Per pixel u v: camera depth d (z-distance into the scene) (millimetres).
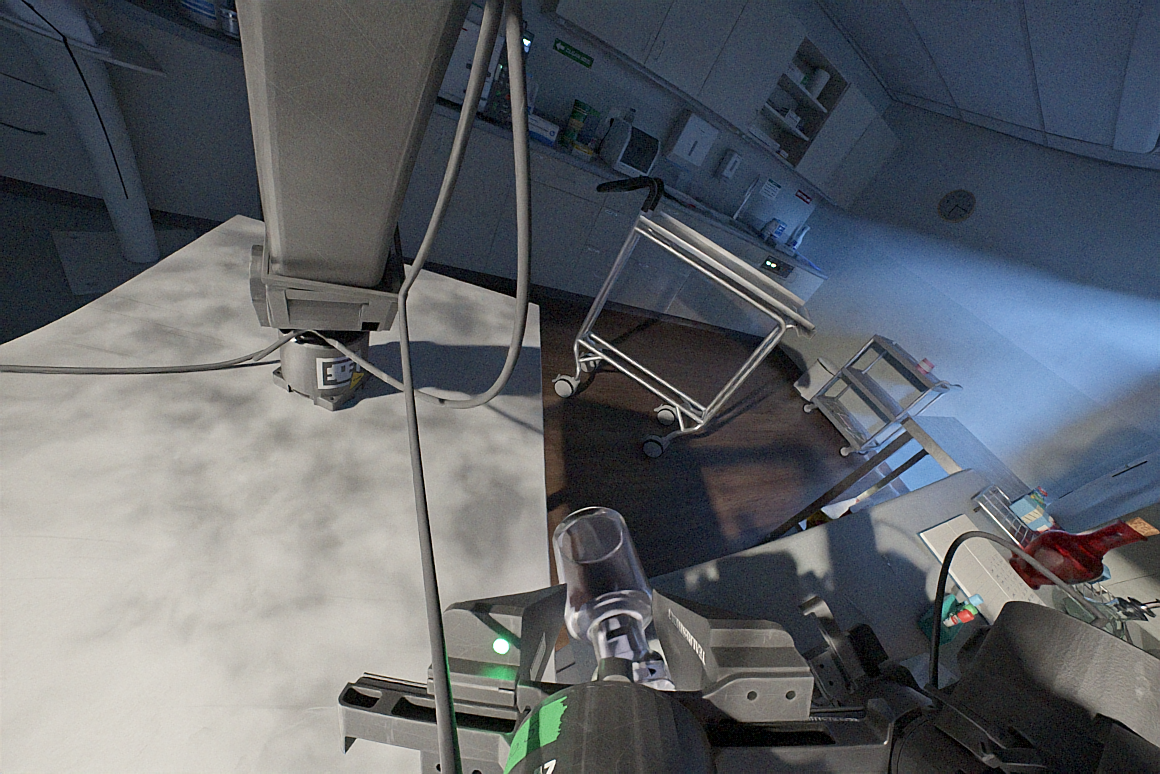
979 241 2364
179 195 1399
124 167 1079
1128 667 115
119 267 1211
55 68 893
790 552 424
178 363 232
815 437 2790
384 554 213
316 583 185
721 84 2103
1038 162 2081
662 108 2409
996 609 507
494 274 2238
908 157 2777
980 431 2302
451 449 289
